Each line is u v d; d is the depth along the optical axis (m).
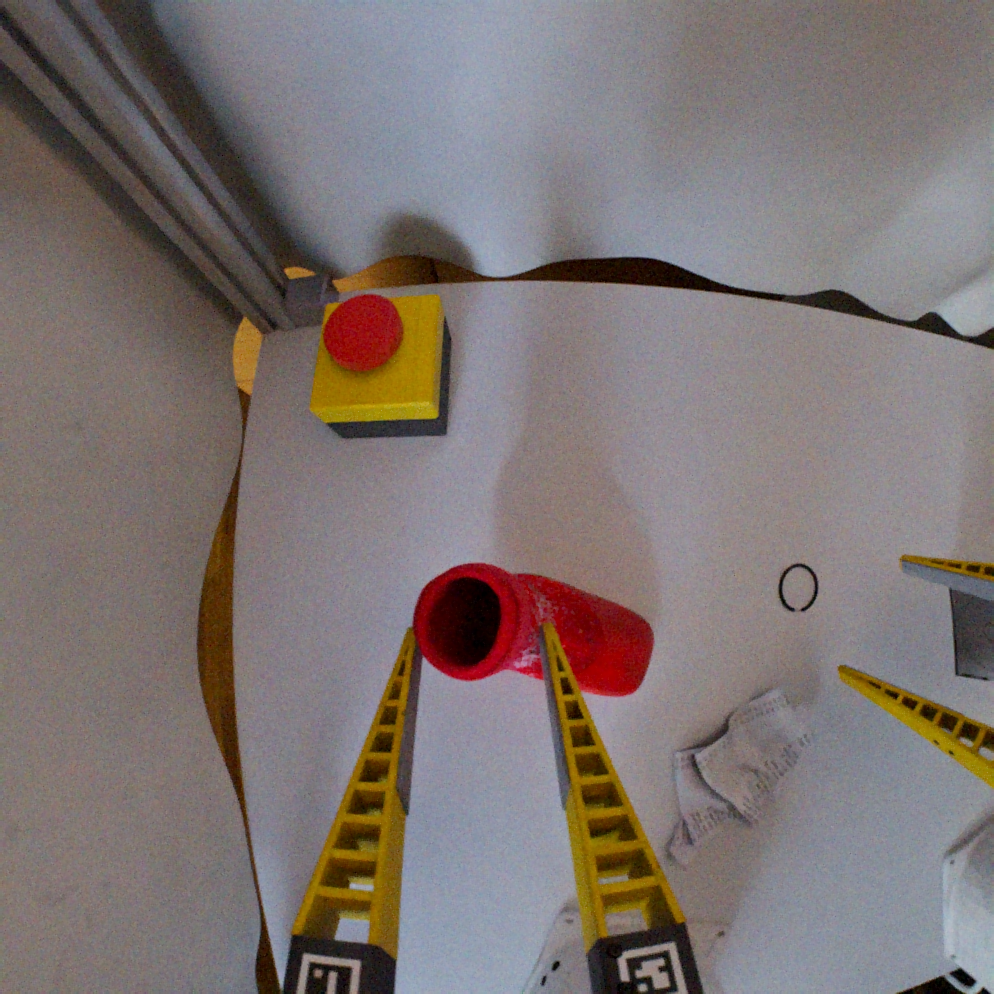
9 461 0.118
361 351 0.216
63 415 0.142
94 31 0.085
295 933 0.072
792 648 0.264
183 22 0.105
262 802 0.253
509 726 0.262
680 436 0.287
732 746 0.251
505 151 0.198
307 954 0.068
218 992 0.171
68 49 0.078
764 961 0.222
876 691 0.179
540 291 0.306
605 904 0.091
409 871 0.245
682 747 0.256
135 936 0.131
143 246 0.192
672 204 0.251
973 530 0.271
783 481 0.281
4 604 0.123
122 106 0.108
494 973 0.229
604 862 0.099
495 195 0.229
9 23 0.065
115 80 0.105
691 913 0.234
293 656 0.270
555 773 0.256
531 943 0.234
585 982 0.185
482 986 0.227
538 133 0.190
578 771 0.131
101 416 0.164
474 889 0.242
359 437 0.288
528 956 0.232
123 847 0.149
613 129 0.192
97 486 0.170
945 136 0.136
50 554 0.147
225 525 1.149
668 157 0.213
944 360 0.296
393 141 0.205
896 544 0.272
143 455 0.199
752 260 0.272
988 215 0.172
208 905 0.189
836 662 0.261
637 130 0.193
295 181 0.211
